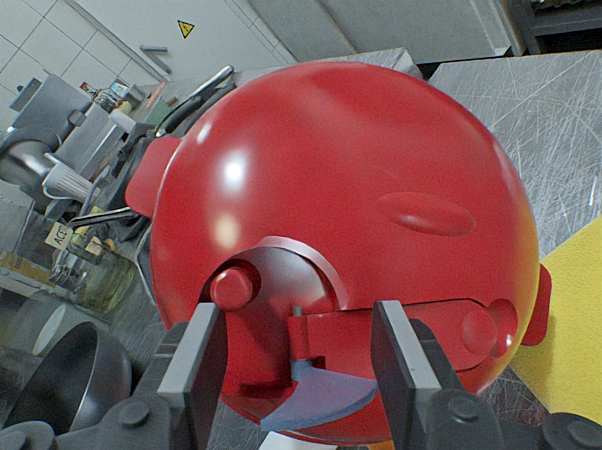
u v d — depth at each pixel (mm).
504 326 144
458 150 150
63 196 1227
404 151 144
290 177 137
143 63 2146
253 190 136
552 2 1298
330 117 147
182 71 2231
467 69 393
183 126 896
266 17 2318
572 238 221
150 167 179
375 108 151
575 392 183
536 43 1386
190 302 126
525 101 321
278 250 138
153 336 452
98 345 376
